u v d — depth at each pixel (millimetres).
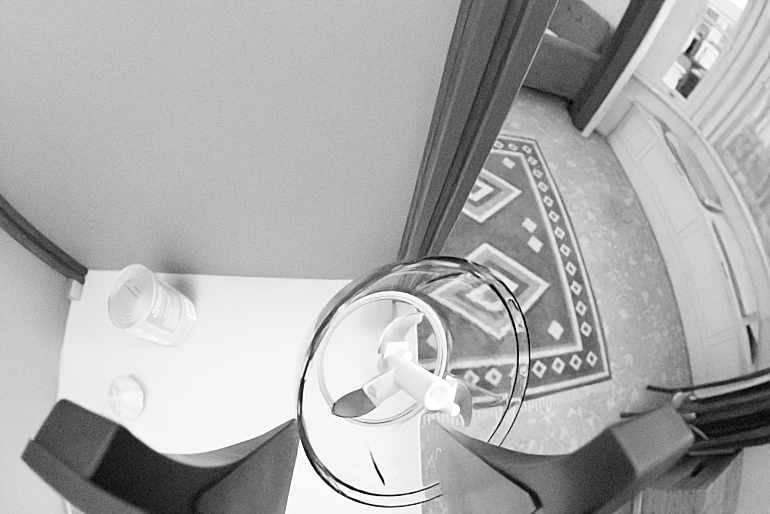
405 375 146
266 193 216
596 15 1271
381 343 173
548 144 1694
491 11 77
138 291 239
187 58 104
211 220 244
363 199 230
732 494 375
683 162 1192
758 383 489
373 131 168
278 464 91
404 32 110
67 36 51
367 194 225
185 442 264
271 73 125
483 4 75
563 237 1361
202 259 316
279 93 137
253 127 156
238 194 214
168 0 70
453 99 117
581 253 1339
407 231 256
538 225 1371
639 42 1044
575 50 1418
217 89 127
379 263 338
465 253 1251
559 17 1622
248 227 259
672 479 672
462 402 162
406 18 103
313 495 264
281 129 161
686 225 1228
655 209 1481
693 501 458
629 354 1131
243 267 339
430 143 165
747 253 944
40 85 63
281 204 231
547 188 1496
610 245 1396
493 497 63
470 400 165
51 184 147
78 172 149
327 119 158
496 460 70
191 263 324
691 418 674
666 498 600
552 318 1165
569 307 1197
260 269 346
